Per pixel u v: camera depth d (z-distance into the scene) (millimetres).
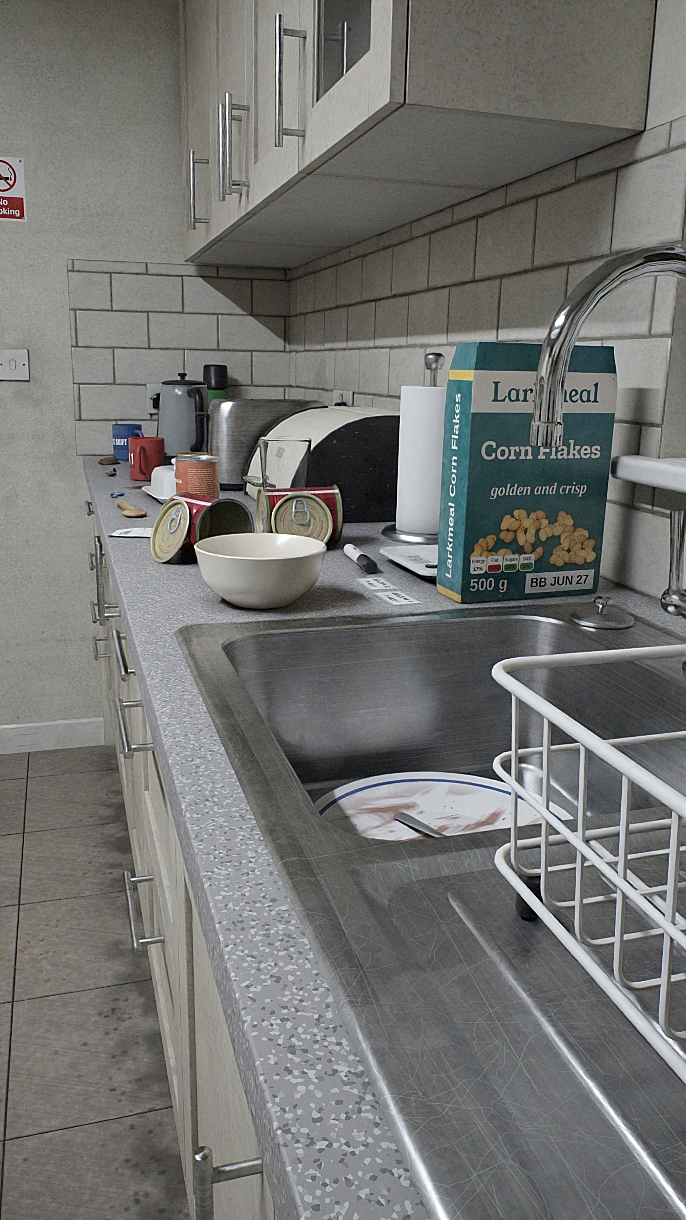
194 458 1564
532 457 1035
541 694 1004
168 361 2647
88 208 2488
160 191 2529
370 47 1020
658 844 531
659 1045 336
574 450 1051
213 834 525
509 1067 358
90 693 2835
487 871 500
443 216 1618
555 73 1017
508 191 1384
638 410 1105
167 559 1223
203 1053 944
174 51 2450
